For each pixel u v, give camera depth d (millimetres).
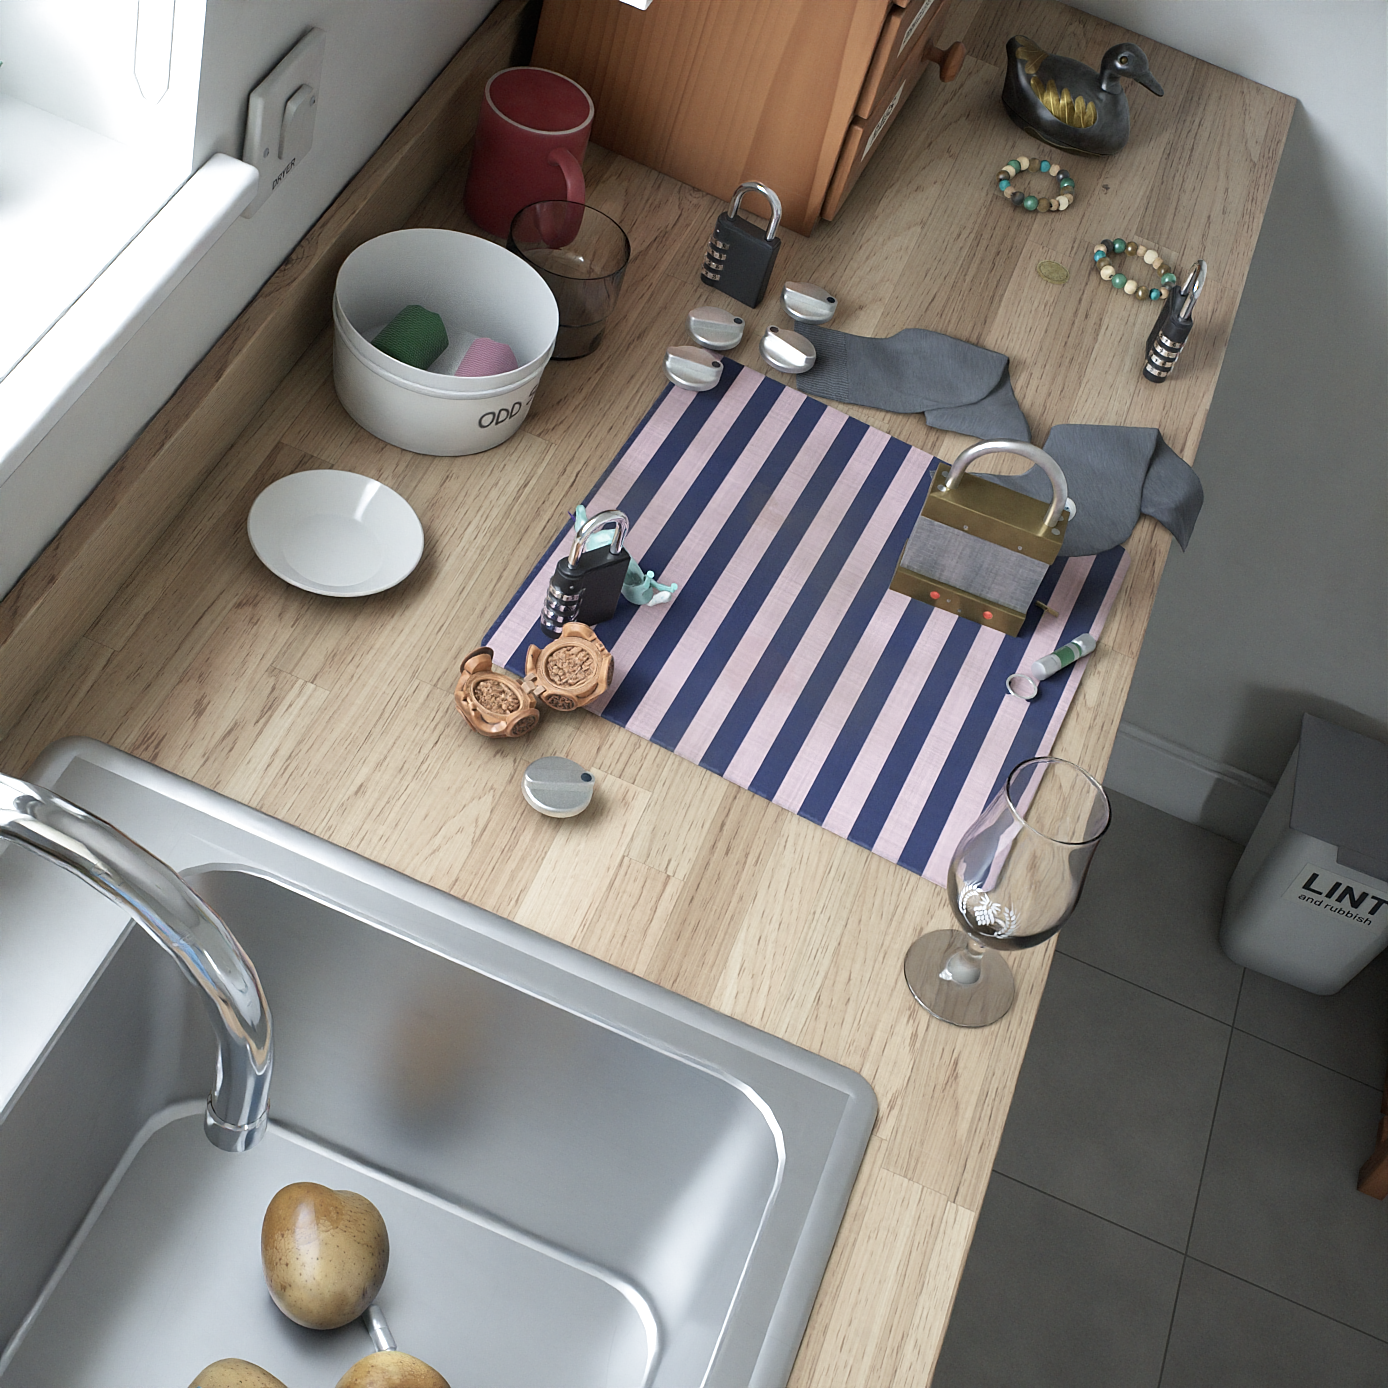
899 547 1564
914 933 1351
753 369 1655
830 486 1588
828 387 1658
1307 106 2099
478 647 1416
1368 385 2271
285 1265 1306
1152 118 2011
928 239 1812
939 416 1654
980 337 1745
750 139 1734
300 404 1519
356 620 1407
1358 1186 2430
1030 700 1494
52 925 1212
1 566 1232
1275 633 2514
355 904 1267
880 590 1531
